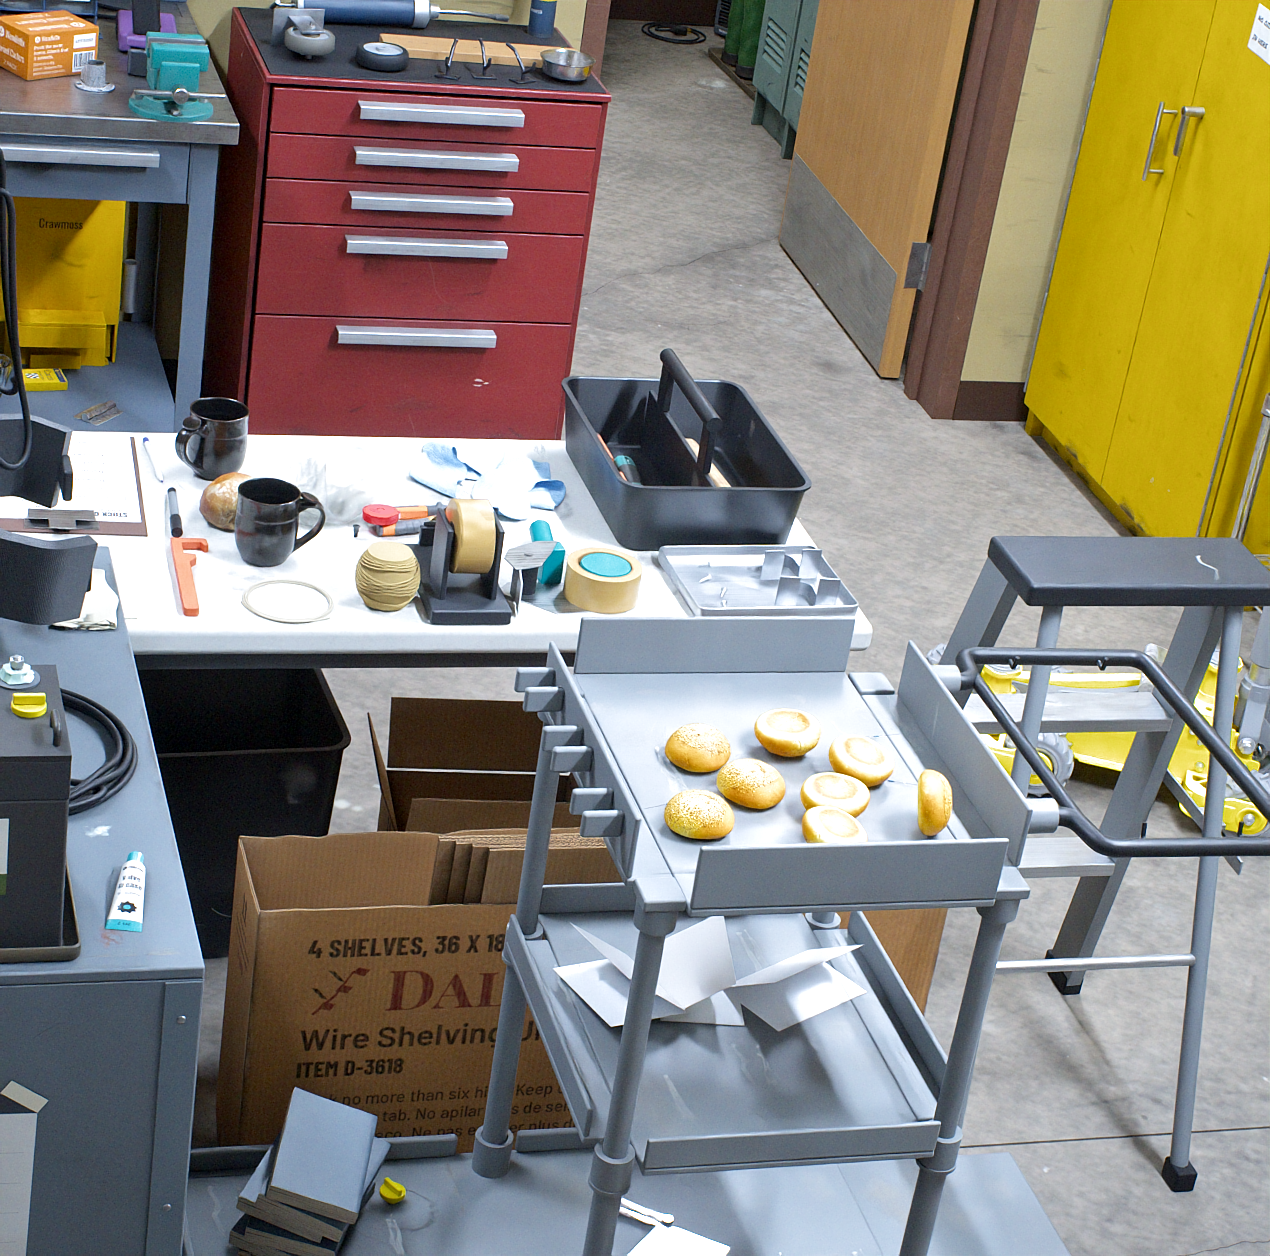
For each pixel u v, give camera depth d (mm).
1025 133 6229
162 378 5604
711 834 2973
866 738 3160
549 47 5576
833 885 2897
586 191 5506
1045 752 4954
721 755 3108
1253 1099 4274
